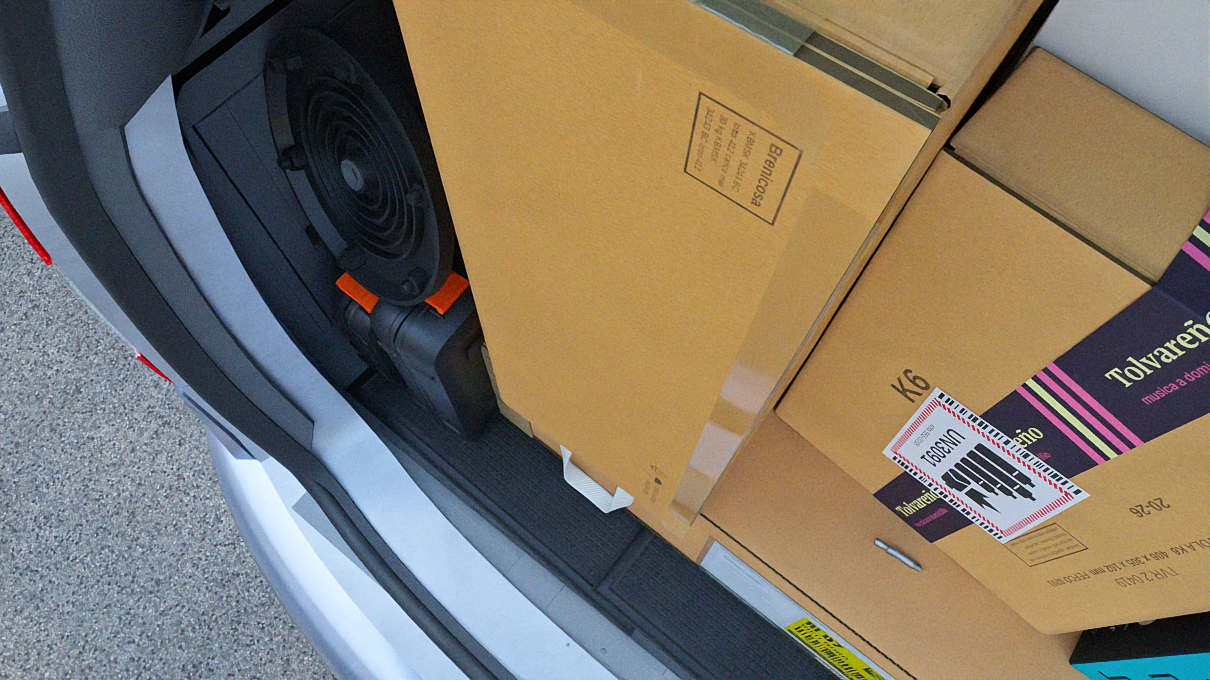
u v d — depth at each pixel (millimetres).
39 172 536
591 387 551
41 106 502
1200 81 406
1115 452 461
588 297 434
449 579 889
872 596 693
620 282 394
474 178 409
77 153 535
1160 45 404
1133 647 595
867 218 247
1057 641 680
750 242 296
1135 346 398
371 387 996
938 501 651
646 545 916
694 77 248
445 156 410
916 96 213
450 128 382
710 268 329
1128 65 422
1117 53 420
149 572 1475
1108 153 402
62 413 1603
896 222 462
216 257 678
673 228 323
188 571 1477
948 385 533
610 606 886
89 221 574
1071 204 387
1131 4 398
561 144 329
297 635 1434
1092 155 401
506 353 623
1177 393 399
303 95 661
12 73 487
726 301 341
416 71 360
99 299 711
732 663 867
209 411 886
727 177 275
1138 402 422
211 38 619
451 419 878
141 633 1430
